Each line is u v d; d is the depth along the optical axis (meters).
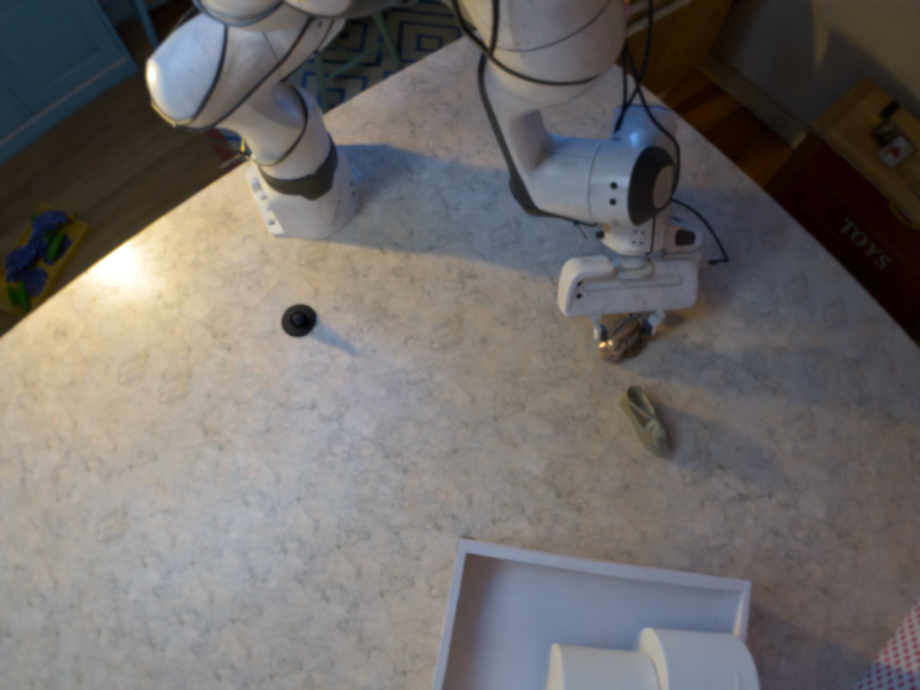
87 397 0.749
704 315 0.813
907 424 0.757
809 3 1.622
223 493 0.709
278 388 0.761
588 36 0.339
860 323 0.815
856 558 0.688
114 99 2.109
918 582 0.673
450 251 0.841
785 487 0.724
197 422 0.741
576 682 0.451
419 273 0.827
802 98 1.900
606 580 0.588
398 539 0.695
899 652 0.610
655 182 0.533
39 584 0.652
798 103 1.929
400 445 0.738
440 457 0.733
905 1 1.356
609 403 0.763
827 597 0.670
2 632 0.624
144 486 0.708
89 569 0.664
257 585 0.669
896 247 1.526
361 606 0.665
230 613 0.655
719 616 0.564
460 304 0.811
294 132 0.641
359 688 0.629
